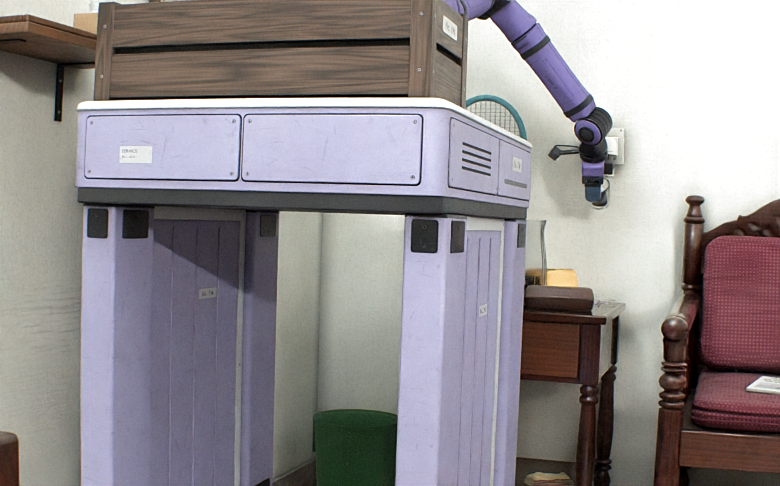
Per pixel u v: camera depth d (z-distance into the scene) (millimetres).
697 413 2010
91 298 1503
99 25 1469
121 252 1511
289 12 1384
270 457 2081
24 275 1663
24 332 1668
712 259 2450
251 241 1971
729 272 2419
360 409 2798
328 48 1368
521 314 1925
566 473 2504
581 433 2248
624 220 2656
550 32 2706
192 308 1784
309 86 1377
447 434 1401
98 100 1471
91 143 1453
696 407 2020
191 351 1785
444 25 1394
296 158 1362
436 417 1355
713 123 2580
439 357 1352
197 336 1800
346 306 2898
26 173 1656
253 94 1401
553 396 2722
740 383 2202
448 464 1415
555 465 2587
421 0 1328
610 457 2677
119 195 1449
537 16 2716
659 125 2623
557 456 2721
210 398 1862
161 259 1672
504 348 1835
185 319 1760
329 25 1367
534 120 2724
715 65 2575
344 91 1363
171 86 1437
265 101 1376
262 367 2028
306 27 1377
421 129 1314
